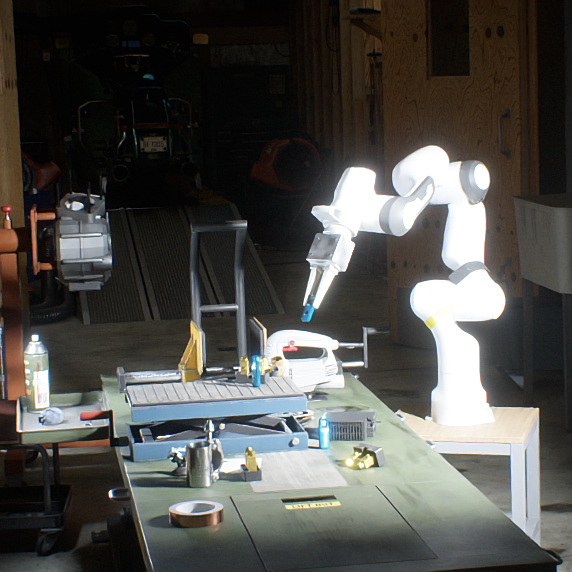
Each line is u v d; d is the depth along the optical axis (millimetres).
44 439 4295
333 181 13573
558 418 6707
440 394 4623
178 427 4080
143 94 11799
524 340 6945
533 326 7217
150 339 8949
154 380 4676
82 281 5799
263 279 10256
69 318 9790
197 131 14992
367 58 11810
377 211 4296
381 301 10052
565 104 7934
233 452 3877
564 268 6374
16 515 5125
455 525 3246
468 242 4612
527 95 7668
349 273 11400
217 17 14921
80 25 13067
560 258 6375
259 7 15038
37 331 9348
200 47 14894
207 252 10730
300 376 4447
